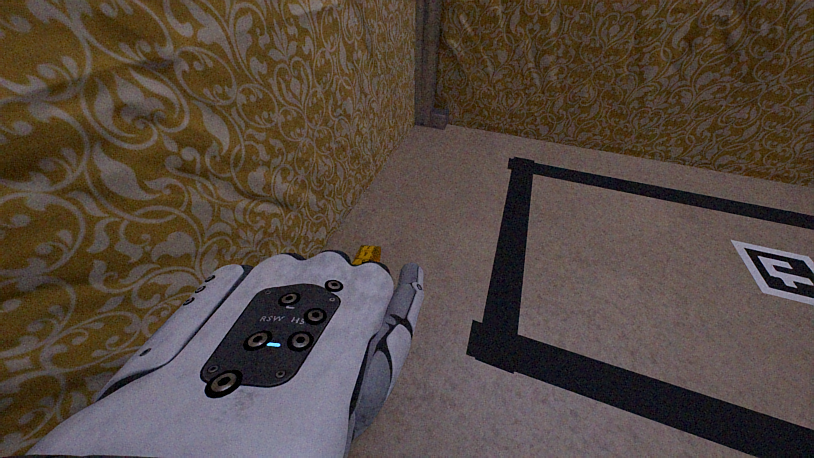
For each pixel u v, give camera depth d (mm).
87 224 108
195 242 153
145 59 111
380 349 88
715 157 384
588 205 341
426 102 444
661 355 218
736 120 347
